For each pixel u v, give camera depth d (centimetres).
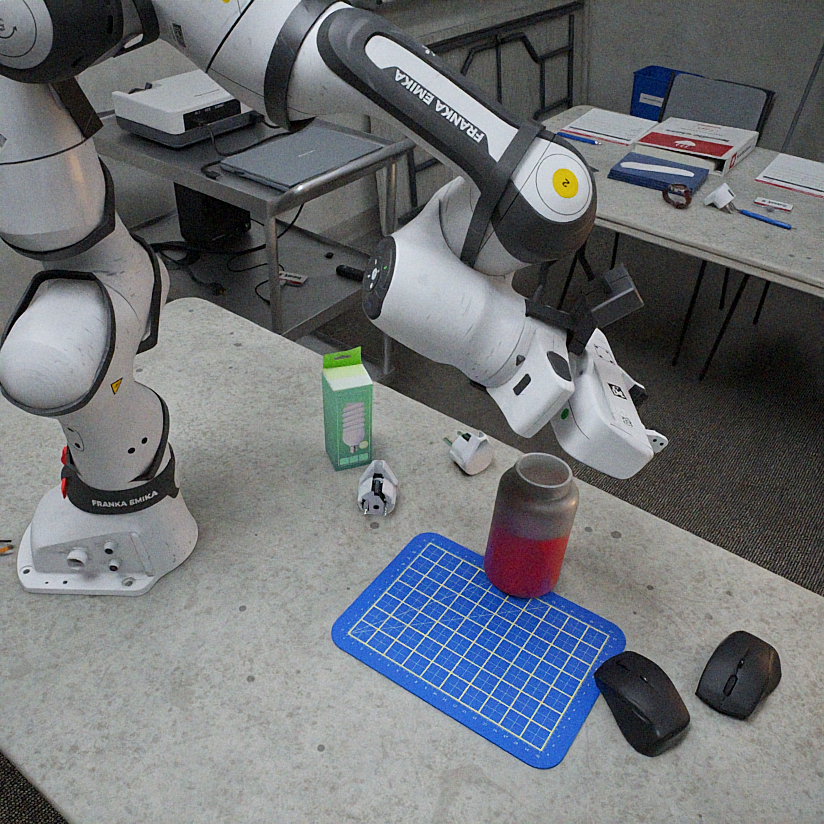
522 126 61.2
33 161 69.7
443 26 336.9
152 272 87.6
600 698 89.3
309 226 318.7
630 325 295.8
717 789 81.3
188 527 103.9
